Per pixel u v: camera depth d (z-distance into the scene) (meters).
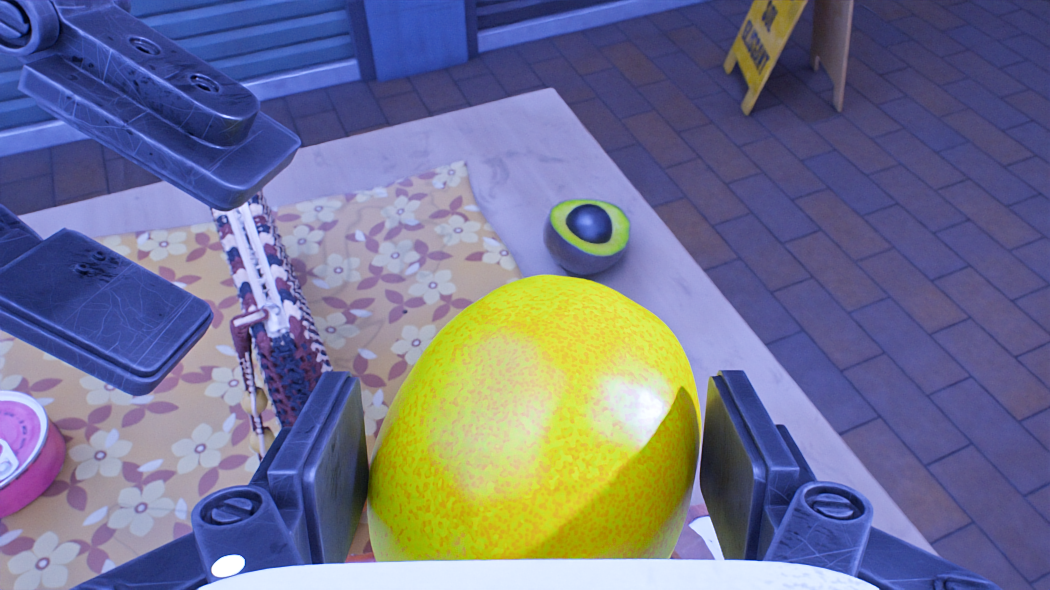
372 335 0.631
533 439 0.148
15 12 0.129
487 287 0.669
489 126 0.827
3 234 0.173
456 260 0.690
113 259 0.182
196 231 0.707
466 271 0.681
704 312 0.656
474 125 0.828
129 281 0.180
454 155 0.793
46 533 0.514
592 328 0.163
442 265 0.686
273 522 0.119
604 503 0.149
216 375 0.602
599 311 0.168
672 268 0.690
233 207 0.143
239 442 0.562
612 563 0.101
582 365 0.156
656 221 0.732
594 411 0.152
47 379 0.596
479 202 0.745
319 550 0.135
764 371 0.616
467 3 2.258
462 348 0.164
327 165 0.777
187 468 0.548
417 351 0.621
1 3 0.129
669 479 0.157
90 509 0.526
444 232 0.714
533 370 0.154
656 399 0.159
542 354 0.156
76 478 0.541
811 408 0.593
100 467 0.547
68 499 0.530
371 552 0.509
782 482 0.130
